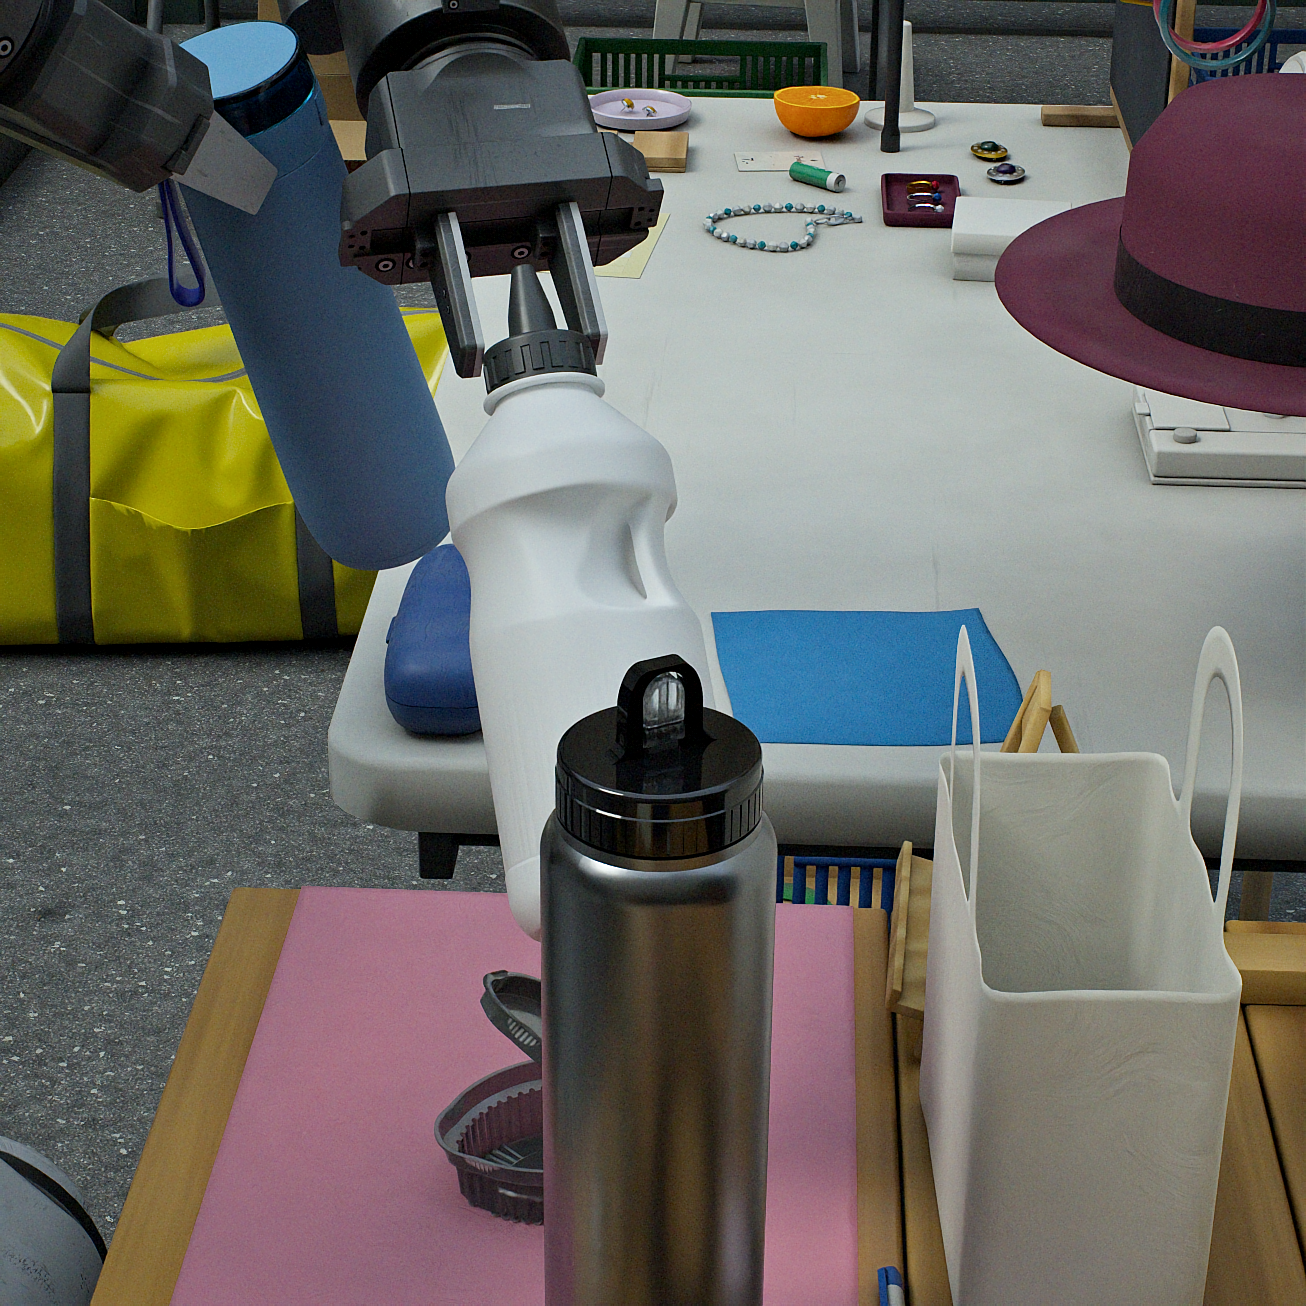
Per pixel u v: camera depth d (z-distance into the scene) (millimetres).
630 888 839
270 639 3083
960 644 1002
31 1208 1274
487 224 1107
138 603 3037
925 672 1492
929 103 2452
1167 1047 948
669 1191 886
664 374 1874
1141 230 1365
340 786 1428
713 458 1748
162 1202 1091
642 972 849
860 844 1418
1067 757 1084
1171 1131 963
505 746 1007
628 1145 879
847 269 2064
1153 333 1362
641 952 846
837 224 2153
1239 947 1225
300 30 1179
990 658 1506
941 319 1972
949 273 2058
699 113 2419
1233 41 1811
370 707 1453
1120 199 1534
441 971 1229
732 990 861
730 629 1534
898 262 2079
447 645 1417
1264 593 1583
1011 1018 942
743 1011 869
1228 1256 1067
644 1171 882
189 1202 1091
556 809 859
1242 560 1622
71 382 2966
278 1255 1058
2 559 3011
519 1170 1055
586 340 1061
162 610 3044
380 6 1116
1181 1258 987
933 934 1102
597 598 1008
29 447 2960
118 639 3065
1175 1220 980
